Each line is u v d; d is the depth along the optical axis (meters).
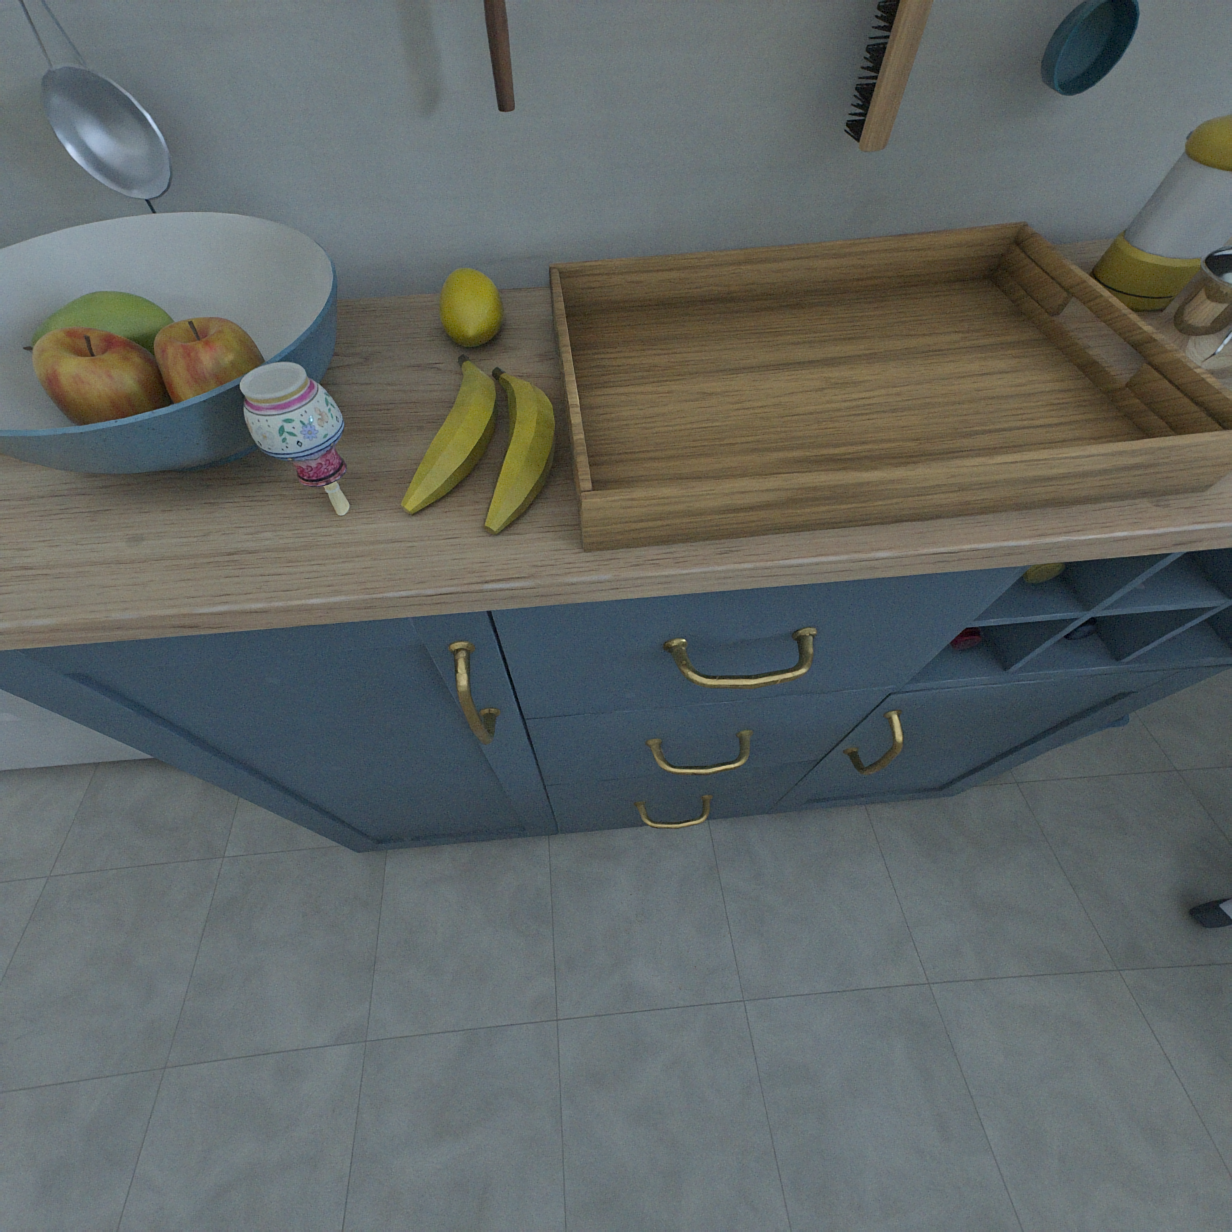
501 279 0.582
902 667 0.540
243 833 1.143
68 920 1.067
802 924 1.030
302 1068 0.936
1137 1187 0.846
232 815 1.163
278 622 0.362
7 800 1.195
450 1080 0.921
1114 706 0.691
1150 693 0.661
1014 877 1.066
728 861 1.092
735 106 0.483
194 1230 0.844
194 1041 0.961
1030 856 1.085
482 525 0.377
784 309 0.504
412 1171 0.866
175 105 0.458
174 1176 0.875
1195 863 1.076
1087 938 1.012
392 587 0.351
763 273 0.494
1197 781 1.158
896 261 0.498
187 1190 0.866
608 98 0.471
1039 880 1.062
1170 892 1.050
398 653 0.451
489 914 1.051
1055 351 0.457
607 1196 0.846
